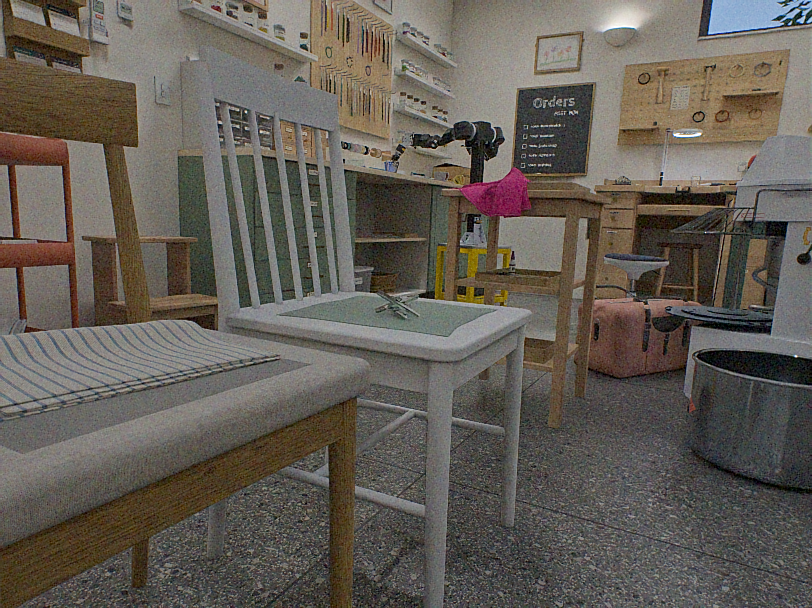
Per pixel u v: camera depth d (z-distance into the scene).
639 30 4.427
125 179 0.840
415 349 0.773
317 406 0.595
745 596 0.995
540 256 5.009
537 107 4.848
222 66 0.936
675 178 4.432
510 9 4.870
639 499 1.323
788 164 1.686
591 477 1.426
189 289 2.534
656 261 3.250
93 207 2.397
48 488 0.365
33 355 0.596
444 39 5.031
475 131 3.503
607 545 1.128
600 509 1.268
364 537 1.118
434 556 0.809
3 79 0.727
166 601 0.919
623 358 2.338
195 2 2.604
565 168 4.800
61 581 0.400
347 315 0.965
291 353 0.689
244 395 0.524
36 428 0.430
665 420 1.874
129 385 0.523
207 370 0.588
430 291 4.205
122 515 0.434
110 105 0.817
